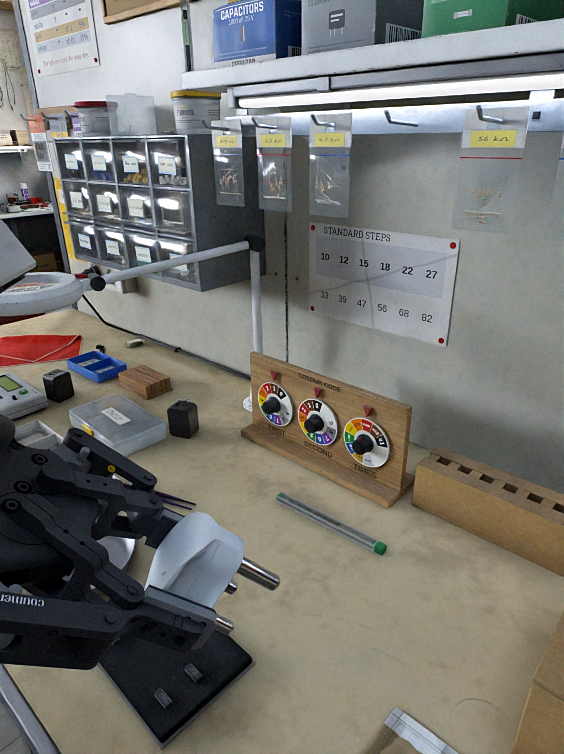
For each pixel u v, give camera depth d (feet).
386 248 2.582
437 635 1.754
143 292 4.261
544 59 1.308
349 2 1.710
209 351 3.902
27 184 14.848
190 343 4.039
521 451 2.451
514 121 1.421
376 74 1.616
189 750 1.434
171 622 0.758
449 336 2.510
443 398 2.647
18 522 0.732
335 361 3.068
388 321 2.716
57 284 2.252
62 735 1.474
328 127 1.897
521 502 2.028
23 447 0.880
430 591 1.923
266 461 2.711
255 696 1.571
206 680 1.582
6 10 13.315
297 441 2.782
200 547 0.800
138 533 0.939
